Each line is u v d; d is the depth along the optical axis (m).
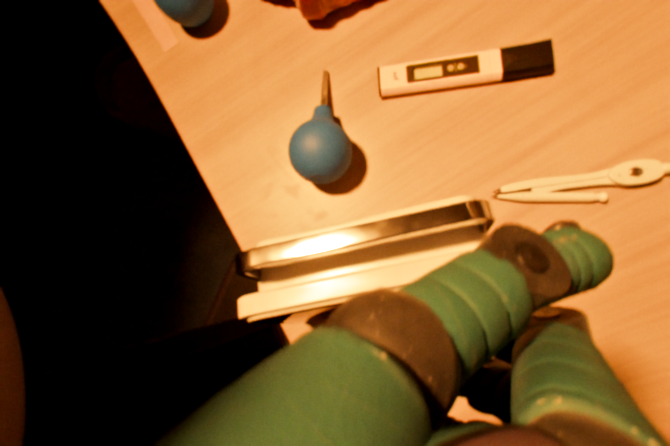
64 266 1.377
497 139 0.321
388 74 0.334
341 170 0.307
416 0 0.353
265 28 0.378
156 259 1.320
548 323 0.080
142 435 0.460
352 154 0.342
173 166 1.362
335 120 0.350
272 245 0.205
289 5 0.377
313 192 0.344
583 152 0.307
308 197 0.344
